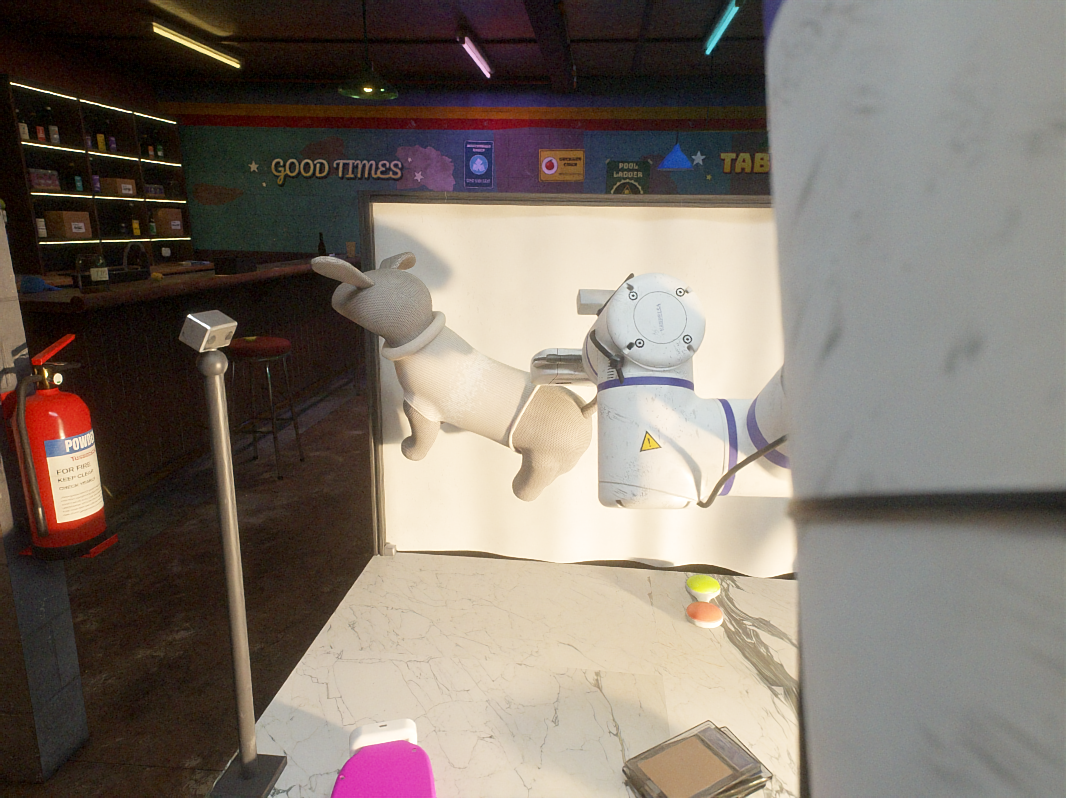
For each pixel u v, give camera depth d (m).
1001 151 0.109
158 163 6.769
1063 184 0.103
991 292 0.107
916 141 0.119
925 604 0.109
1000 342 0.105
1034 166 0.106
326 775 0.799
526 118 6.641
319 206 7.049
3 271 1.589
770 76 0.170
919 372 0.114
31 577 1.704
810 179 0.143
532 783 0.791
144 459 3.515
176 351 3.737
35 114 5.409
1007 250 0.106
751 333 1.173
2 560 1.633
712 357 1.193
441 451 1.281
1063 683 0.095
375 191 1.137
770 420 0.595
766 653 1.035
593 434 1.238
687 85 6.432
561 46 4.811
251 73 6.769
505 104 6.629
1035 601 0.098
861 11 0.133
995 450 0.104
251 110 6.883
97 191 5.860
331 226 7.088
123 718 2.007
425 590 1.189
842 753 0.125
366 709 0.903
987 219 0.109
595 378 0.790
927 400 0.112
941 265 0.113
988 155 0.110
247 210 7.134
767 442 0.616
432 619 1.104
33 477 1.554
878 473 0.119
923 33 0.121
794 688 0.960
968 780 0.102
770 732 0.878
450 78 6.622
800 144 0.147
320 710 0.901
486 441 1.270
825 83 0.140
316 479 3.801
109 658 2.270
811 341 0.139
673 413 0.661
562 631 1.077
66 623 1.823
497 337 1.216
